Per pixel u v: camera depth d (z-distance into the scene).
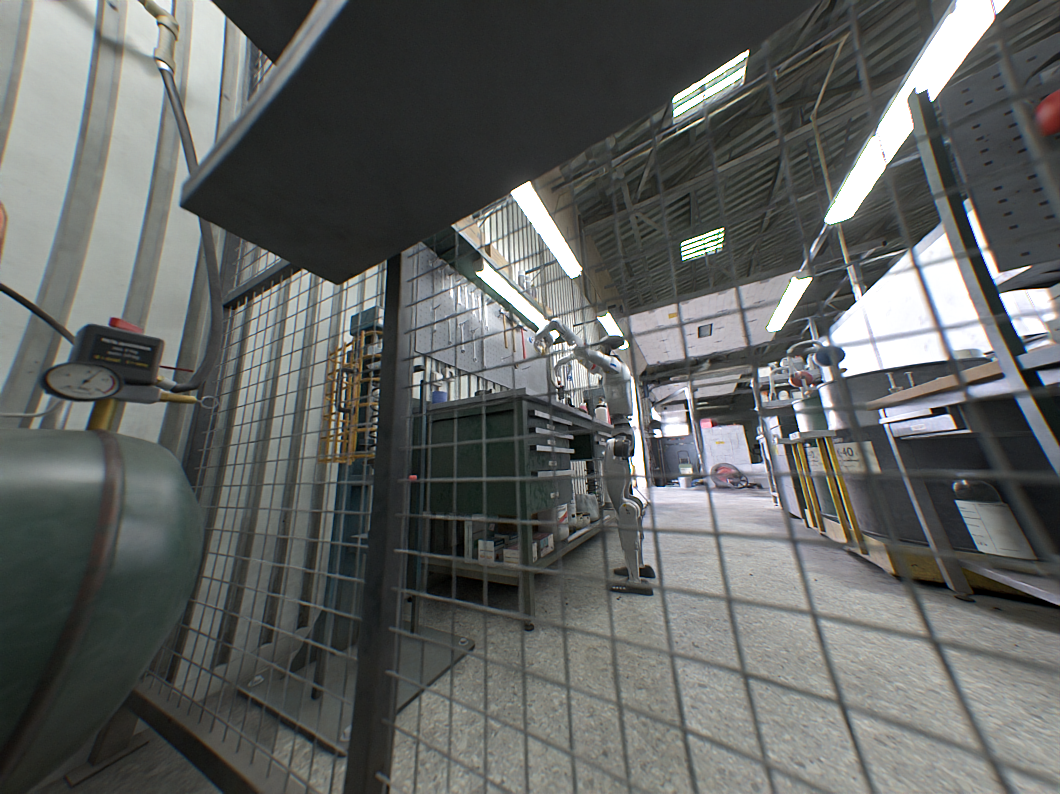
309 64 0.313
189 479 0.876
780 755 0.658
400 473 0.487
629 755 0.646
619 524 1.470
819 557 1.897
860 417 1.785
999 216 0.868
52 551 0.408
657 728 0.705
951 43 1.387
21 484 0.425
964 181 0.913
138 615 0.449
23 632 0.385
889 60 4.772
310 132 0.368
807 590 0.241
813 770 0.637
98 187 0.884
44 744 0.417
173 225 0.974
